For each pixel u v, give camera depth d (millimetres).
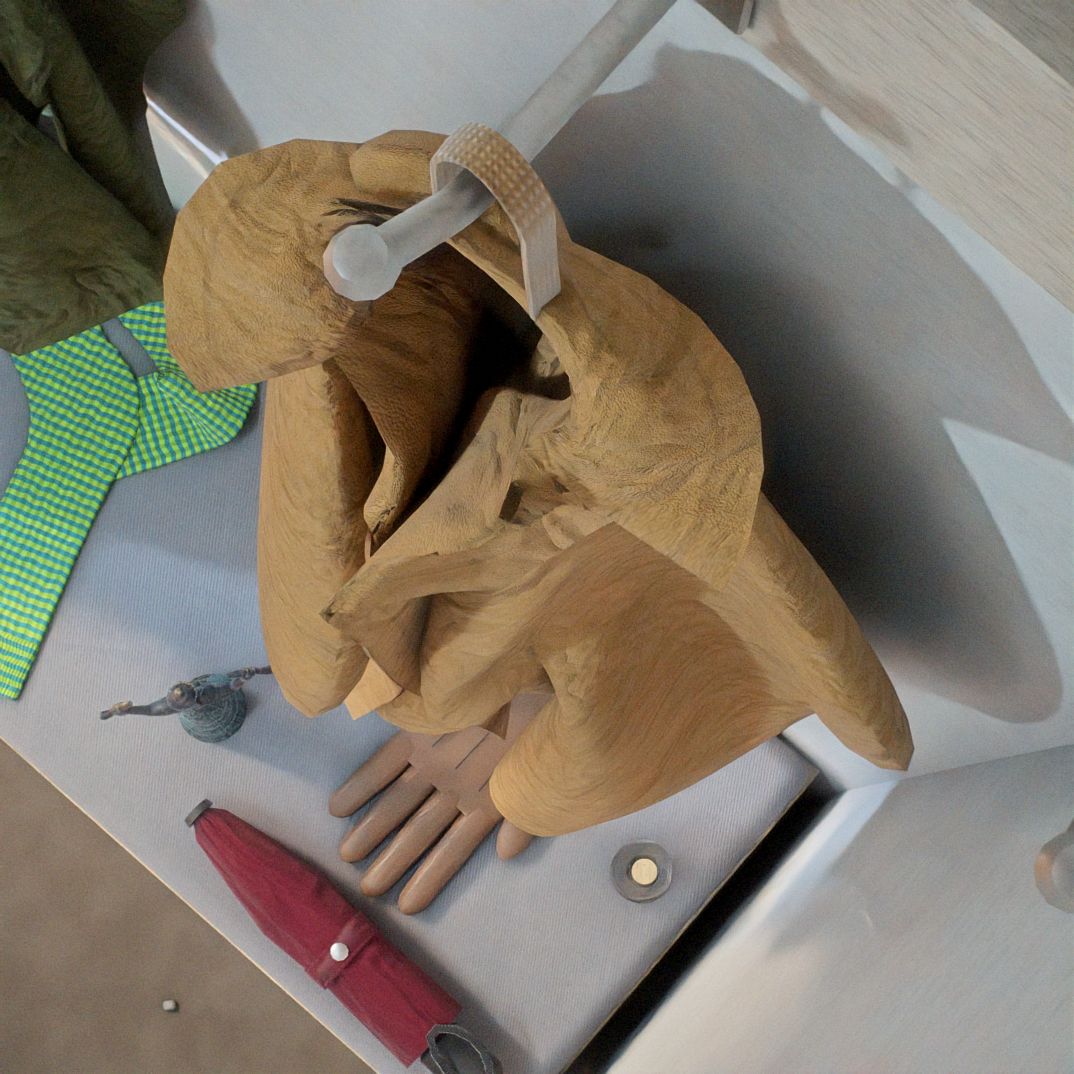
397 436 623
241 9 956
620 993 1637
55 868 2092
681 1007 1541
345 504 724
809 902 1357
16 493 1665
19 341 1212
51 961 2083
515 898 1638
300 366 572
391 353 602
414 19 770
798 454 892
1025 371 616
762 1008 1189
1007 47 411
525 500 549
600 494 554
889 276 632
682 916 1640
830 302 693
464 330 647
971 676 1005
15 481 1665
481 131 441
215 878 1639
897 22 435
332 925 1586
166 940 2085
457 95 813
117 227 1147
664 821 1643
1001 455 696
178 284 558
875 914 1092
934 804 1202
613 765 1049
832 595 750
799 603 712
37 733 1651
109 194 1136
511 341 742
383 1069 1631
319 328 555
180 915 2087
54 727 1651
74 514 1662
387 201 523
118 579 1662
